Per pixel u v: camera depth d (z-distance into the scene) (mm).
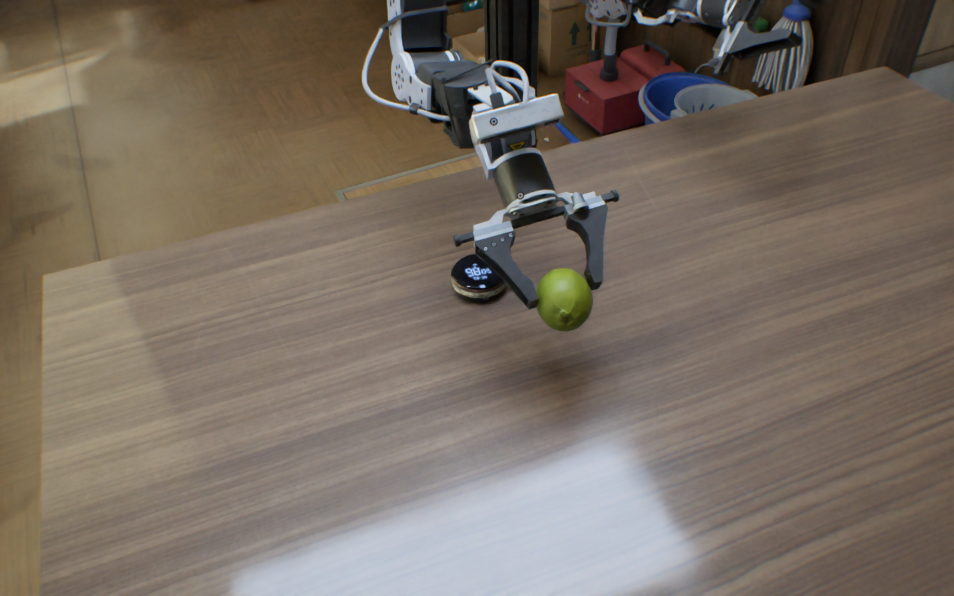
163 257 1063
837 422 816
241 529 749
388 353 914
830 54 2253
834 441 799
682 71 2716
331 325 953
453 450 808
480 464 794
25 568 1634
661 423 824
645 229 1070
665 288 980
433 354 910
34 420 1931
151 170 2760
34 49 3552
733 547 716
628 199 1123
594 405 845
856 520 732
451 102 904
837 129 1242
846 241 1035
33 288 2305
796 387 853
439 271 1020
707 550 715
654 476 776
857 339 903
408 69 995
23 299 2270
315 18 3694
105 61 3431
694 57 2809
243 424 844
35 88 3264
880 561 701
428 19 1027
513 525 741
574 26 3073
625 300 966
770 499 752
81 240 2471
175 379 896
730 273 996
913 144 1202
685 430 816
